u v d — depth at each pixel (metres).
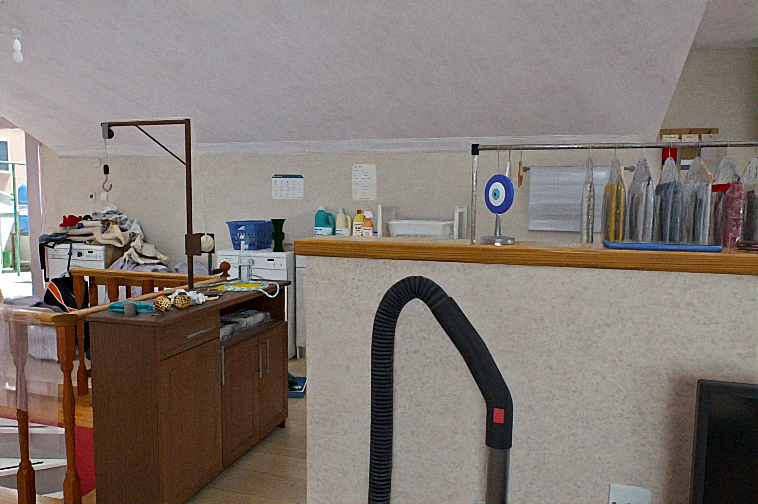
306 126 4.398
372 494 0.940
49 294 4.662
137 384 2.105
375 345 0.933
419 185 4.496
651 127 3.799
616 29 2.967
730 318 0.821
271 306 3.082
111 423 2.158
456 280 0.936
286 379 3.086
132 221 5.233
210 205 5.078
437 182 4.451
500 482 0.887
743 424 0.675
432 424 0.970
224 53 3.617
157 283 3.514
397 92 3.790
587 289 0.876
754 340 0.814
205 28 3.398
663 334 0.850
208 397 2.374
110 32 3.556
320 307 1.014
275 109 4.209
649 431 0.867
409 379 0.975
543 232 4.245
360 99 3.931
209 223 5.097
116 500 2.183
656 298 0.848
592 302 0.876
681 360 0.845
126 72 3.981
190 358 2.242
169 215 5.216
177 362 2.163
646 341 0.858
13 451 3.584
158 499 2.122
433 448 0.973
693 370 0.842
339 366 1.013
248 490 2.458
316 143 4.626
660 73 3.258
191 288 2.789
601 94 3.522
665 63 3.171
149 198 5.265
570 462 0.907
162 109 4.431
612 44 3.079
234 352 2.558
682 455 0.856
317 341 1.021
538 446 0.920
